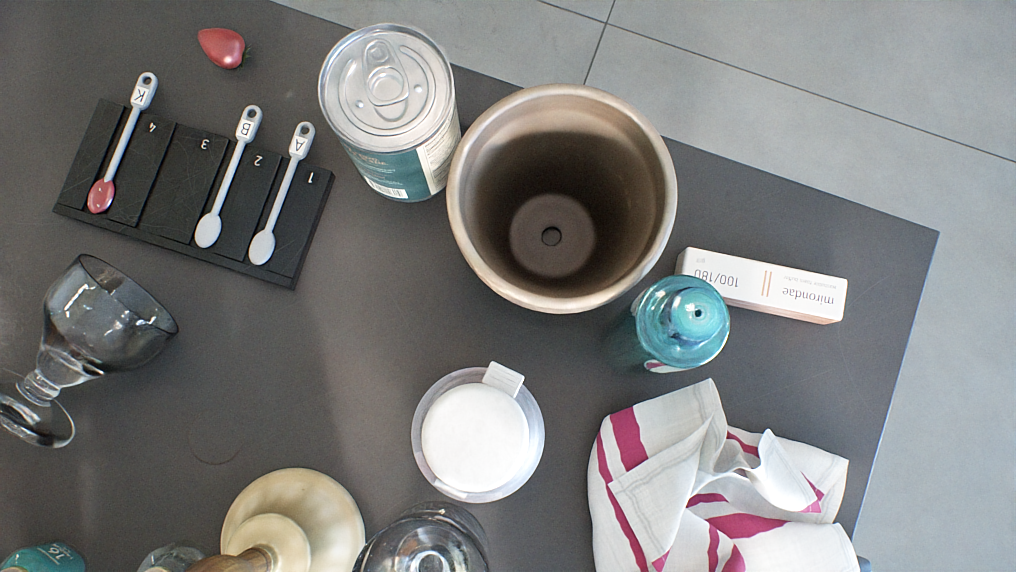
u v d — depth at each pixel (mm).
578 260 477
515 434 368
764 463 415
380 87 396
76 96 497
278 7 507
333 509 447
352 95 395
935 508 1203
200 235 469
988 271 1258
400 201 481
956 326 1245
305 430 467
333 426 468
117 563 455
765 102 1298
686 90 1300
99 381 471
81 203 473
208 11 506
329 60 396
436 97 395
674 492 429
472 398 370
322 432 467
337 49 397
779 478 426
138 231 470
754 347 476
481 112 497
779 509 461
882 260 485
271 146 493
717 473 398
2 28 503
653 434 440
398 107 395
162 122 480
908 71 1308
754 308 471
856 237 487
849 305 480
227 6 507
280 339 475
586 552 458
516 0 1322
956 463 1214
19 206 486
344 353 474
